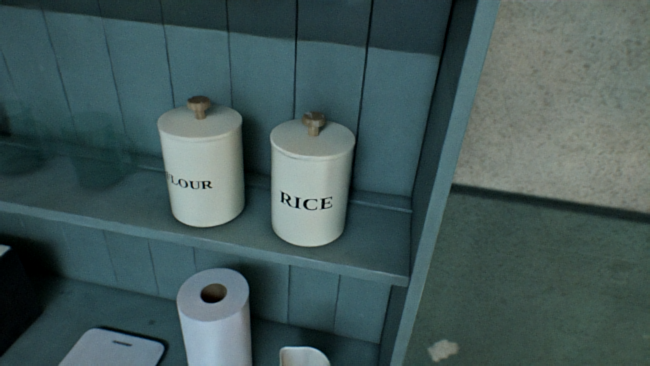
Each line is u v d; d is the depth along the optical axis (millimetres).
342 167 503
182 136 499
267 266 815
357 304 818
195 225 569
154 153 728
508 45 544
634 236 646
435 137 486
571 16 513
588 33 519
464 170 647
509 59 552
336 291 812
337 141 510
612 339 760
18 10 639
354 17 546
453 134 406
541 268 712
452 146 413
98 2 608
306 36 571
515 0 516
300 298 843
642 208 621
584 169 608
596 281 703
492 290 758
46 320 867
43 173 664
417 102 587
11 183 636
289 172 497
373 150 639
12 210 604
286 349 717
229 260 828
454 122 400
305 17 558
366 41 559
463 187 663
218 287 685
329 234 549
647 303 705
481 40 358
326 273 792
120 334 829
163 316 892
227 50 605
